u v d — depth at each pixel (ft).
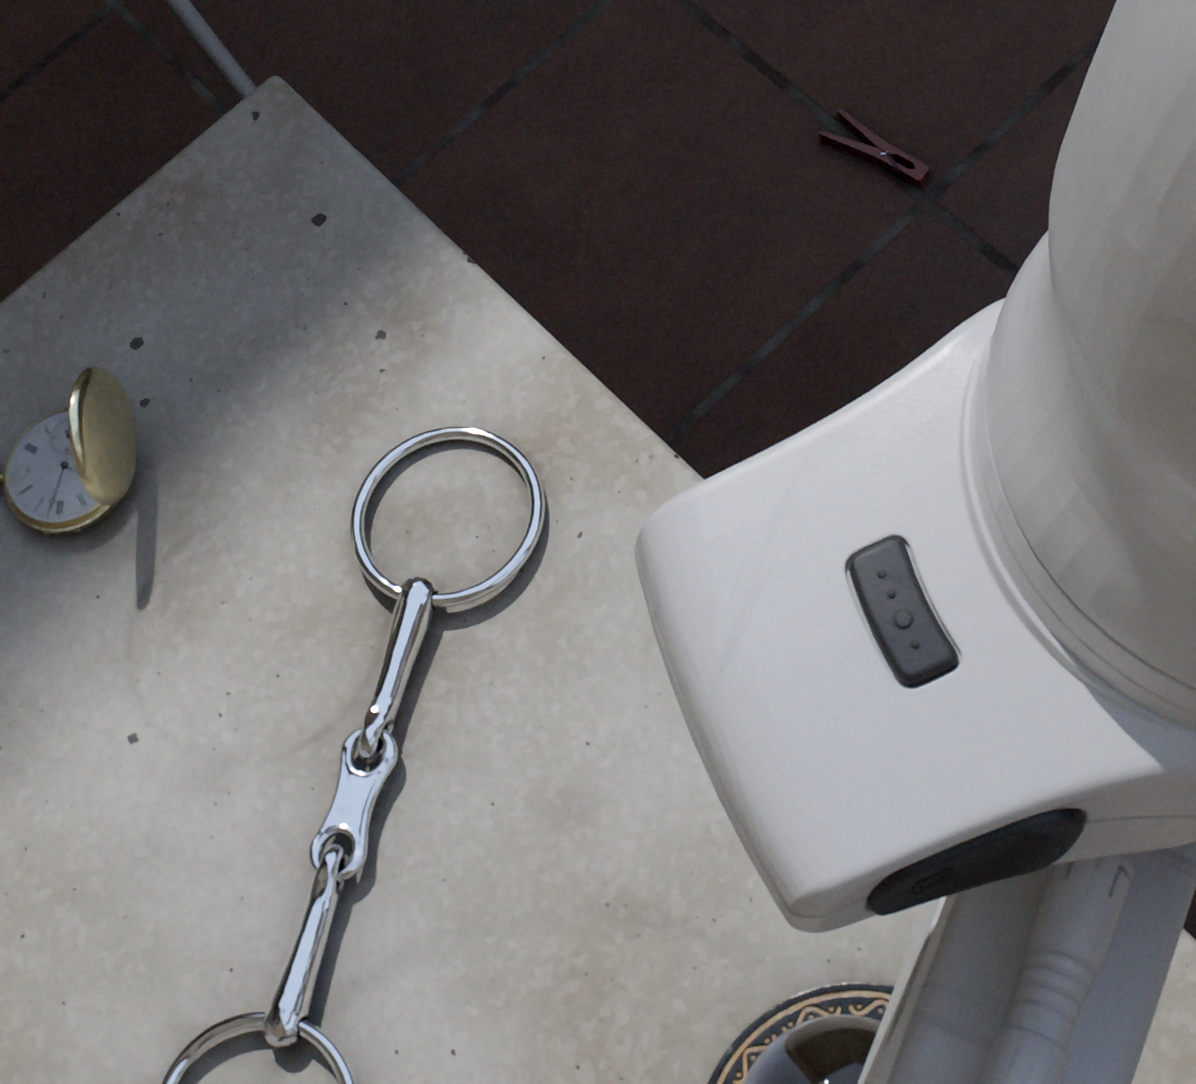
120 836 2.593
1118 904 1.232
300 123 3.048
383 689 2.597
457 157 6.159
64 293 2.971
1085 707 1.137
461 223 6.054
